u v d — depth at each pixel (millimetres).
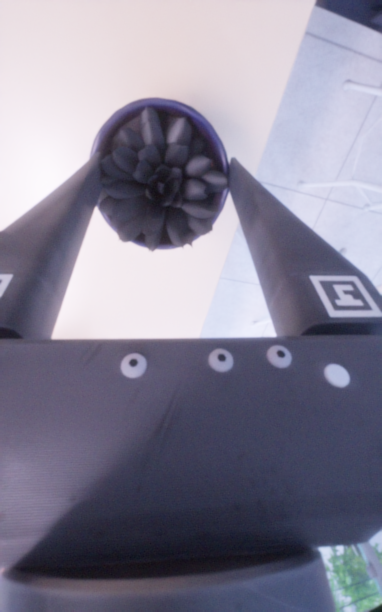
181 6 185
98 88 207
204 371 60
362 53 773
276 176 943
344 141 897
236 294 1204
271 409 55
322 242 104
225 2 186
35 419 51
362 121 868
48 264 92
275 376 60
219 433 51
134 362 59
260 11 189
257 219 121
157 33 192
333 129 875
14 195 244
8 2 176
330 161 928
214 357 61
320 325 77
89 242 273
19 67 196
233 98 216
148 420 52
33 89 204
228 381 58
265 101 219
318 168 938
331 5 709
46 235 99
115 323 331
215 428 52
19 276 82
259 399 56
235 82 211
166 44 196
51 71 199
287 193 978
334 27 737
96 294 307
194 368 60
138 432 50
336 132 881
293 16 192
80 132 221
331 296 83
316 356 64
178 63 202
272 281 103
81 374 58
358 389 59
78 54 195
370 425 54
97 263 287
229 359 61
